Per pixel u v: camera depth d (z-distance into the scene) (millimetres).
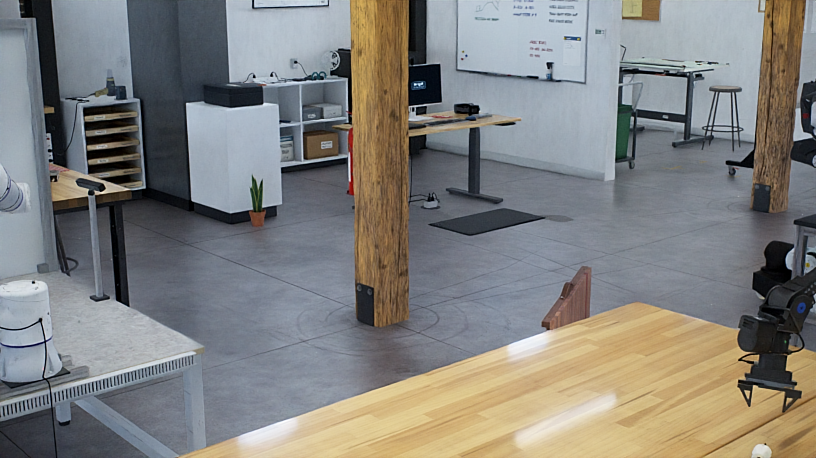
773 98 8511
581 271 5296
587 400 2562
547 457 2265
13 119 4355
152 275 7006
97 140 9358
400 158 5830
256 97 8383
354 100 5787
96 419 4769
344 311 6256
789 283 2230
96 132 8905
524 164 10786
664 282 6808
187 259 7389
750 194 9429
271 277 6950
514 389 2630
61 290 4285
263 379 5226
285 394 5041
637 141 12319
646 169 10612
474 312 6229
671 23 12781
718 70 12397
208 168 8489
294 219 8554
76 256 7476
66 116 9016
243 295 6570
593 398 2574
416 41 11524
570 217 8587
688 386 2645
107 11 9362
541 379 2694
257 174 8443
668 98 12994
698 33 12519
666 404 2537
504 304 6375
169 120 8841
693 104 12735
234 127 8218
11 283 3291
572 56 10069
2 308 3199
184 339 3713
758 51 11964
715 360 2819
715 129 12560
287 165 10472
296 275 6994
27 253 4501
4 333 3218
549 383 2668
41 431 4647
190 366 3583
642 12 13055
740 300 6435
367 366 5391
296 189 9715
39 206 4498
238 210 8386
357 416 2475
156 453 3956
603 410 2504
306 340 5773
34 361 3248
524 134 10733
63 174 5409
